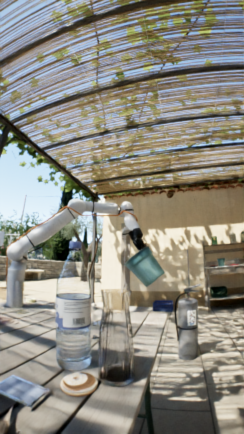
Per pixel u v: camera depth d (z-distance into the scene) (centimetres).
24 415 16.4
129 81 146.0
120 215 115.5
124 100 173.1
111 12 88.5
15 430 13.3
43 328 55.2
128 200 460.4
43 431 14.4
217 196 409.9
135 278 397.1
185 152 267.4
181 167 310.5
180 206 424.4
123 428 16.8
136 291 387.2
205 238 388.3
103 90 153.7
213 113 189.9
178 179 355.9
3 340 39.6
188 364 132.7
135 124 209.1
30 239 85.5
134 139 237.4
